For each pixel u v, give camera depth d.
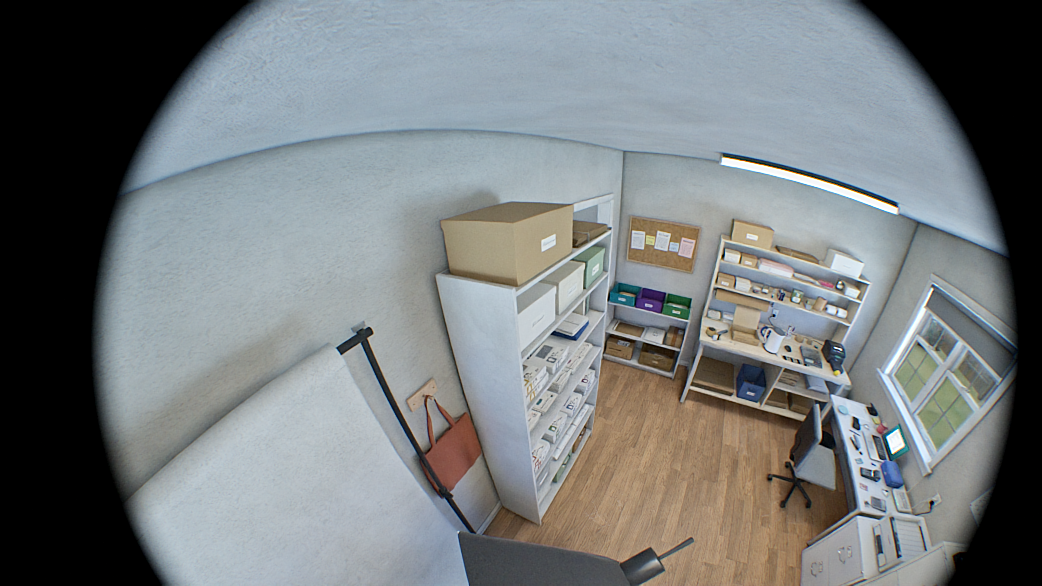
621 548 1.884
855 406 1.937
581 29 0.200
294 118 0.302
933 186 0.334
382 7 0.116
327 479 0.578
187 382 0.366
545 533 2.011
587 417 2.448
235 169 0.361
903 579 0.574
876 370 2.008
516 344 1.028
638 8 0.149
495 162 1.163
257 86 0.153
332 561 0.585
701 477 2.349
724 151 1.318
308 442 0.523
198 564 0.239
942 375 1.129
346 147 0.592
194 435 0.382
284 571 0.436
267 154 0.414
